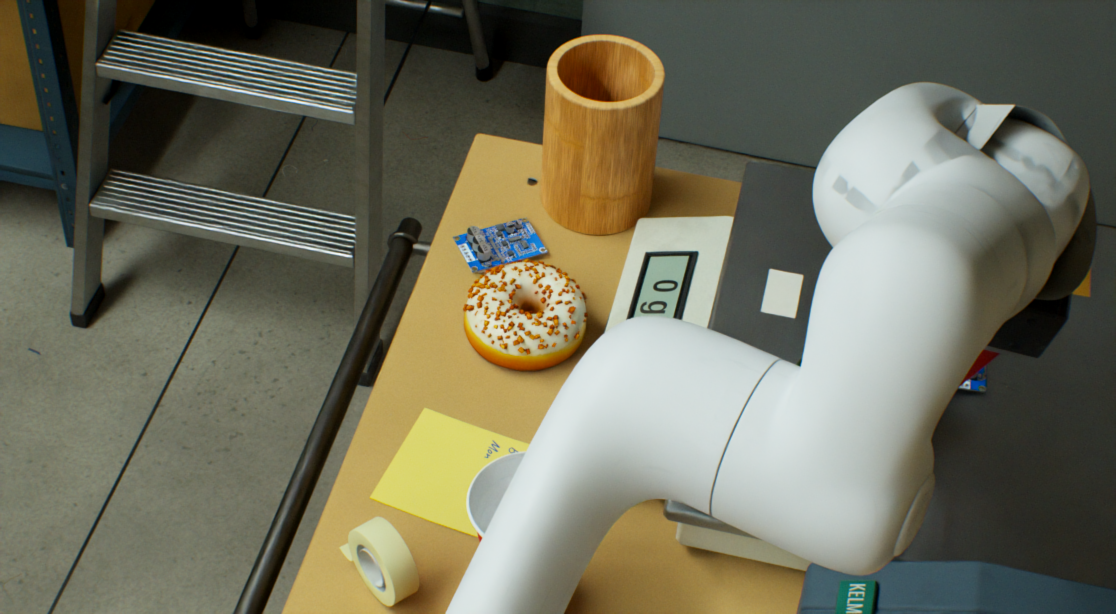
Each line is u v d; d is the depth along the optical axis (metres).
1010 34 2.619
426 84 2.989
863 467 0.789
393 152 2.869
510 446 1.294
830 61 2.729
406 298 2.649
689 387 0.822
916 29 2.652
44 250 2.684
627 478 0.836
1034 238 0.873
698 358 0.830
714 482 0.822
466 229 1.447
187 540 2.334
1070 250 1.026
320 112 2.341
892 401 0.777
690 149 2.907
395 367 1.342
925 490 0.810
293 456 2.437
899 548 0.814
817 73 2.750
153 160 2.831
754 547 1.212
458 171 2.845
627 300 1.366
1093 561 1.173
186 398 2.498
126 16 2.767
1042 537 1.185
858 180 0.892
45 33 2.401
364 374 2.507
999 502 1.203
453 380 1.336
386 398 1.321
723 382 0.821
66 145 2.540
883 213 0.818
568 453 0.826
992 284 0.795
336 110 2.333
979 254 0.795
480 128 2.919
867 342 0.775
